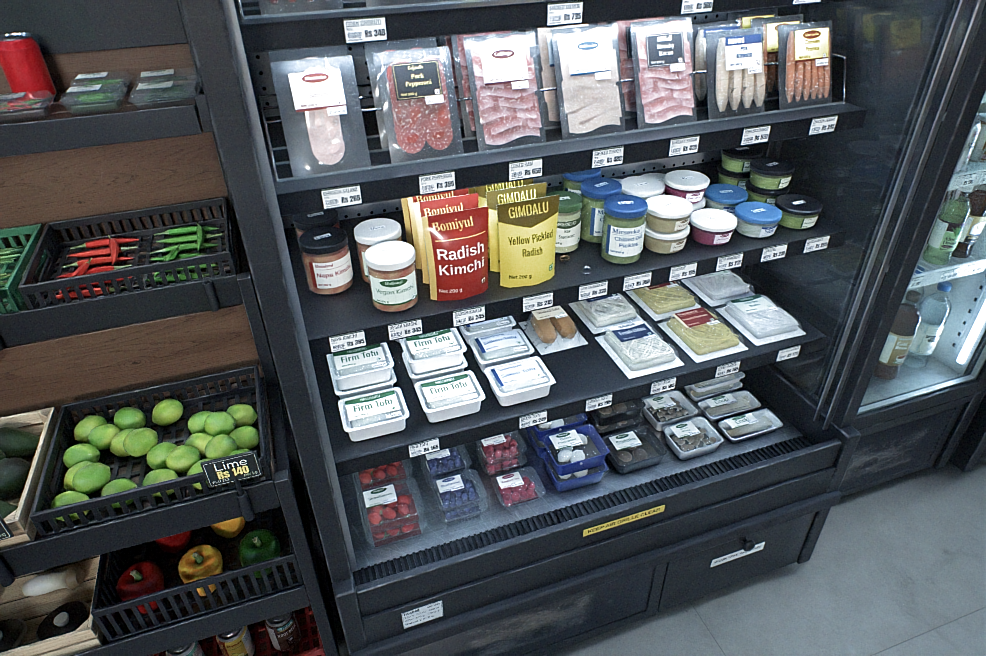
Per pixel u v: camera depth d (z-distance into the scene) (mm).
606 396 1400
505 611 1434
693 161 1769
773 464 1532
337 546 1208
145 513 1102
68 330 1240
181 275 1298
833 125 1315
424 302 1223
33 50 1193
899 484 2137
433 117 1114
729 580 1760
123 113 1155
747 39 1242
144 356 1316
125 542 1118
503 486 1528
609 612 1644
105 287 1235
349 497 1562
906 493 2106
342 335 1144
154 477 1127
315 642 1571
